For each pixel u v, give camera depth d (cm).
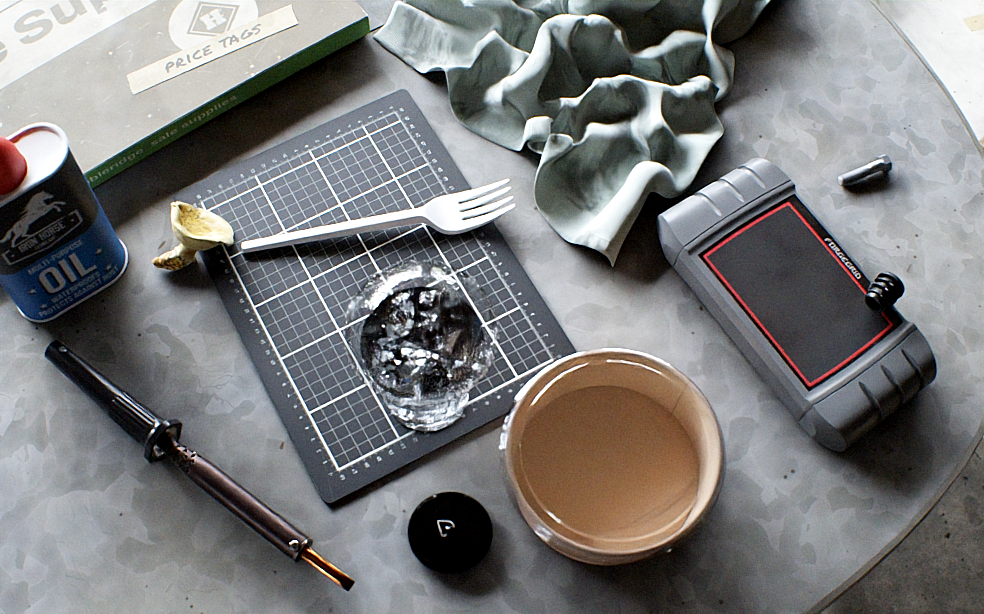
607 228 87.8
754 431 83.4
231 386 84.5
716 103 96.0
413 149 93.2
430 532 78.8
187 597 77.5
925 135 95.2
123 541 79.2
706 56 96.5
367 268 88.5
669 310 87.5
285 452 82.3
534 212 91.1
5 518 79.6
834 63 98.3
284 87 96.3
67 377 82.3
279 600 77.6
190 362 85.3
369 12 99.9
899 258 89.8
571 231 90.1
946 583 153.6
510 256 89.0
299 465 81.9
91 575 78.0
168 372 84.9
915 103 96.7
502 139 93.9
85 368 81.8
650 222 90.9
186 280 88.2
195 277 88.3
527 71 92.5
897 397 81.1
